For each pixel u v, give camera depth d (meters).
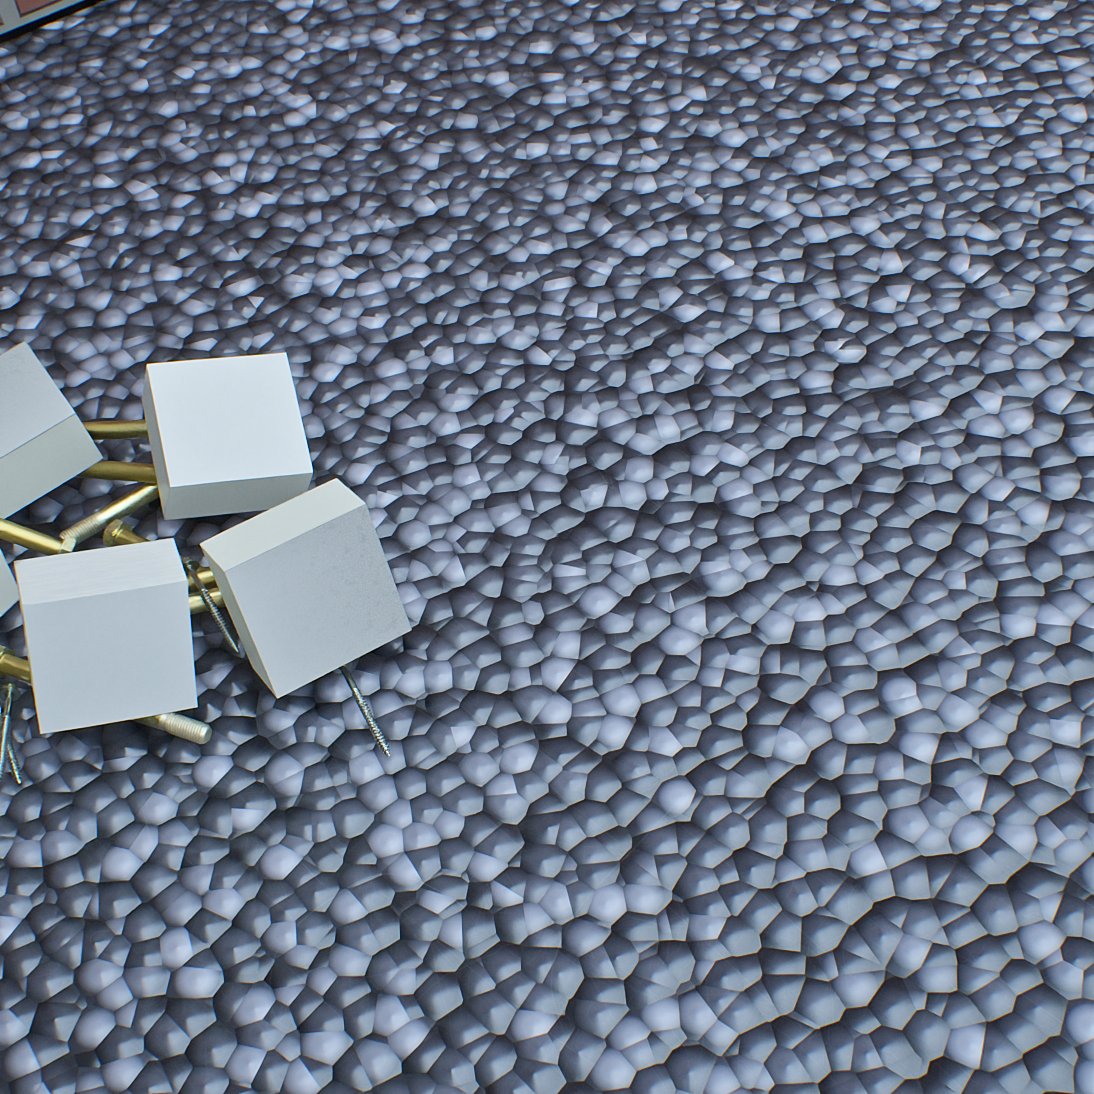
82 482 1.141
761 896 0.887
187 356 1.218
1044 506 1.050
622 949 0.874
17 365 1.116
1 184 1.383
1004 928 0.863
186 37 1.510
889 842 0.902
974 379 1.131
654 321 1.198
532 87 1.408
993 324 1.165
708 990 0.855
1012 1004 0.835
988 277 1.198
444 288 1.244
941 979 0.847
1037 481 1.065
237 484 1.048
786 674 0.982
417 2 1.515
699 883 0.896
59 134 1.425
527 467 1.113
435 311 1.227
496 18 1.485
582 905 0.893
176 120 1.423
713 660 0.993
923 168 1.288
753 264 1.231
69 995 0.885
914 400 1.122
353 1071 0.843
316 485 1.119
